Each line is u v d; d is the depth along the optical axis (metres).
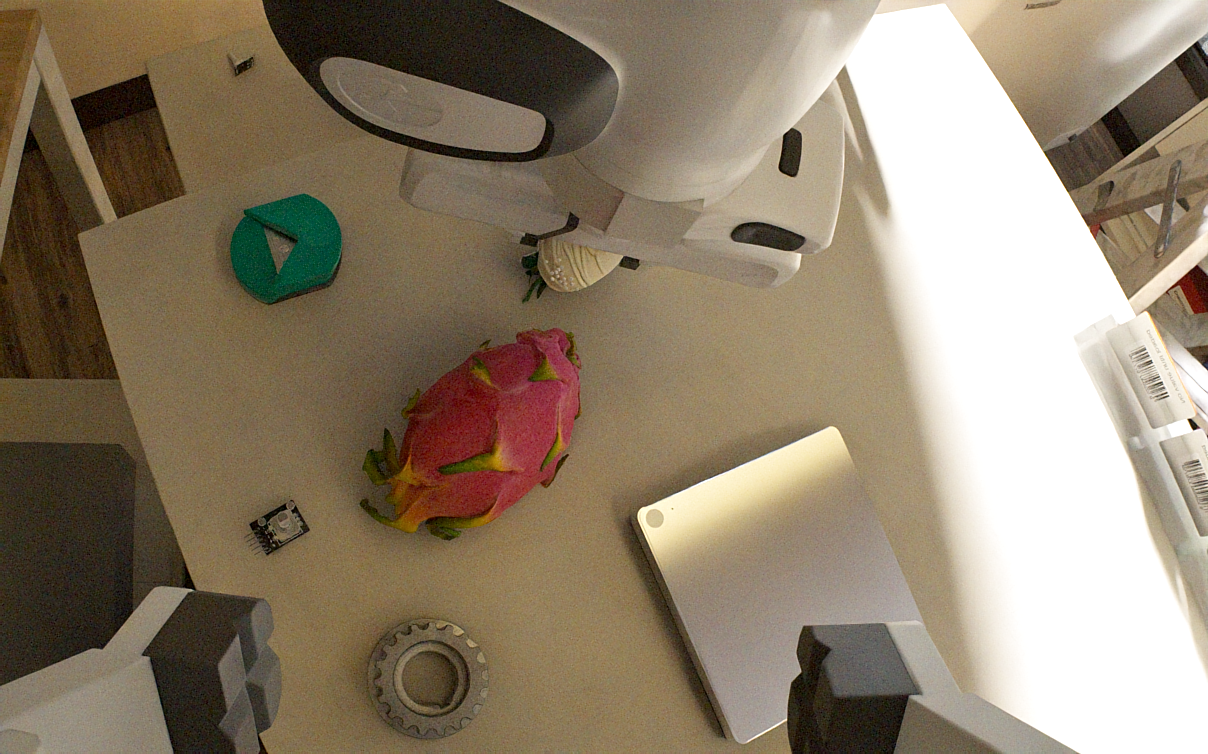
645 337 0.529
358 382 0.476
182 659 0.089
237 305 0.470
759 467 0.504
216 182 0.907
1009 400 0.589
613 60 0.238
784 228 0.350
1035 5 1.012
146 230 0.469
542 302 0.518
